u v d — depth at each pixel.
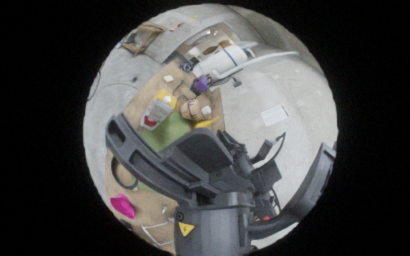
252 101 0.699
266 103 0.601
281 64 0.608
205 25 0.853
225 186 0.061
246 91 0.797
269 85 0.642
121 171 0.175
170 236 0.131
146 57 1.259
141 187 0.219
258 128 0.568
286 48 0.504
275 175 0.155
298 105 0.396
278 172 0.152
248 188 0.076
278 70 0.620
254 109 0.654
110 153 0.153
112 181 0.108
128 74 0.864
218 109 0.883
